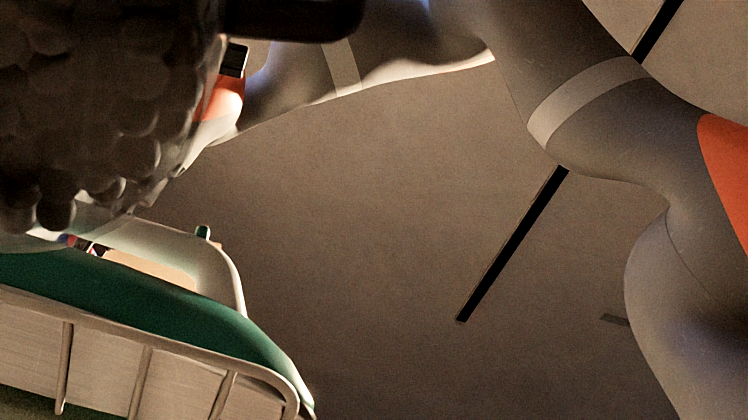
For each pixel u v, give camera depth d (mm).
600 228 2920
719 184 701
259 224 3442
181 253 597
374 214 3211
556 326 3294
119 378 521
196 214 3520
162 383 510
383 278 3421
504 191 2948
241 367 463
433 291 3381
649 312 738
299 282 3596
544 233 3013
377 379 3865
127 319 503
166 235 603
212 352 470
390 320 3574
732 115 2494
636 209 2822
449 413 3866
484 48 981
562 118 835
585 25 848
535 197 2910
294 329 3814
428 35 1002
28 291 509
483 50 985
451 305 3401
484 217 3052
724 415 602
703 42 2380
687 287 710
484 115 2774
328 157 3099
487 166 2902
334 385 3997
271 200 3332
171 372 499
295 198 3285
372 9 982
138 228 608
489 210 3024
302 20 364
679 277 717
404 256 3305
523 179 2890
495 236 3094
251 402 494
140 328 500
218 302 547
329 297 3599
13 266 522
